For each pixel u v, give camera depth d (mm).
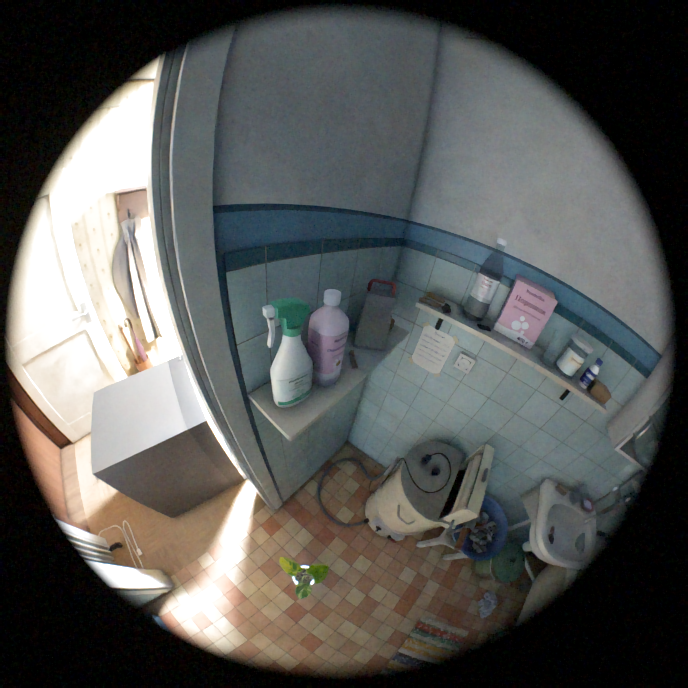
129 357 1370
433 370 911
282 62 151
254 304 383
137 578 327
